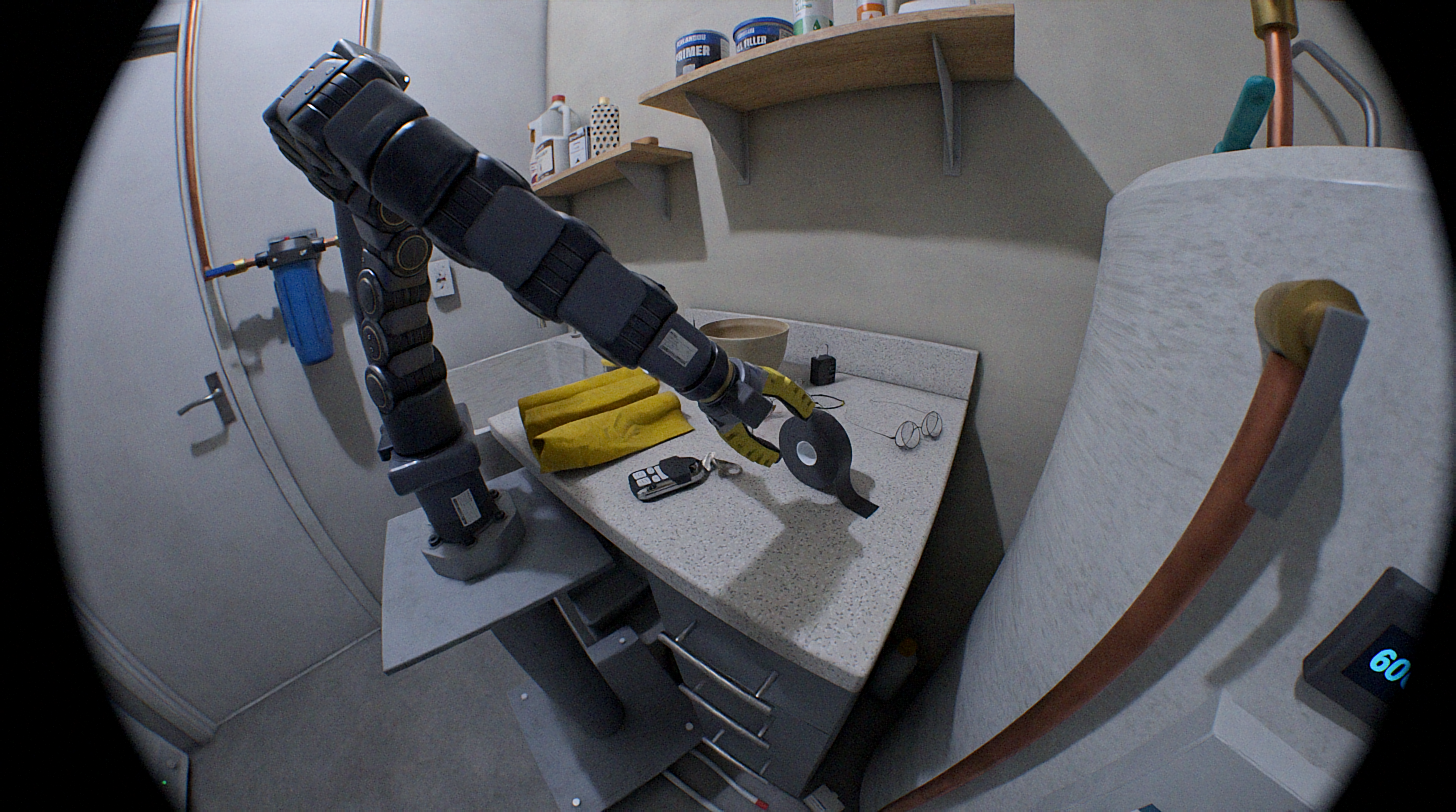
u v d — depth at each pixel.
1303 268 0.053
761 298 0.800
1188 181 0.104
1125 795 0.082
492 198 0.146
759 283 0.789
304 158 0.111
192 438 0.370
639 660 0.922
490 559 0.410
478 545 0.400
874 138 0.539
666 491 0.391
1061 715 0.132
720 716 0.382
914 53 0.361
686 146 0.762
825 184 0.624
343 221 0.283
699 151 0.748
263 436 0.532
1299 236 0.052
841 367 0.724
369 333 0.284
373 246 0.251
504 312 1.140
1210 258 0.100
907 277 0.604
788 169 0.652
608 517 0.359
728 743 0.599
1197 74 0.202
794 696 0.324
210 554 0.394
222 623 0.386
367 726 0.551
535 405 0.530
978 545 0.683
